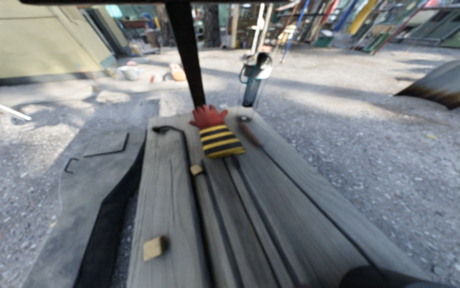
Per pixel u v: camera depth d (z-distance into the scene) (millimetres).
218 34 3484
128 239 451
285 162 332
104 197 446
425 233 447
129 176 531
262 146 355
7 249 440
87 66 1666
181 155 357
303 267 191
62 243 354
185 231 227
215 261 198
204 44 3733
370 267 180
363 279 161
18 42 1361
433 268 383
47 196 573
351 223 230
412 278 145
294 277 162
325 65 2055
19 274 394
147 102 1236
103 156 584
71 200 441
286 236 219
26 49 1420
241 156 349
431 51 2655
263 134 415
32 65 1552
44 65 1576
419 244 426
